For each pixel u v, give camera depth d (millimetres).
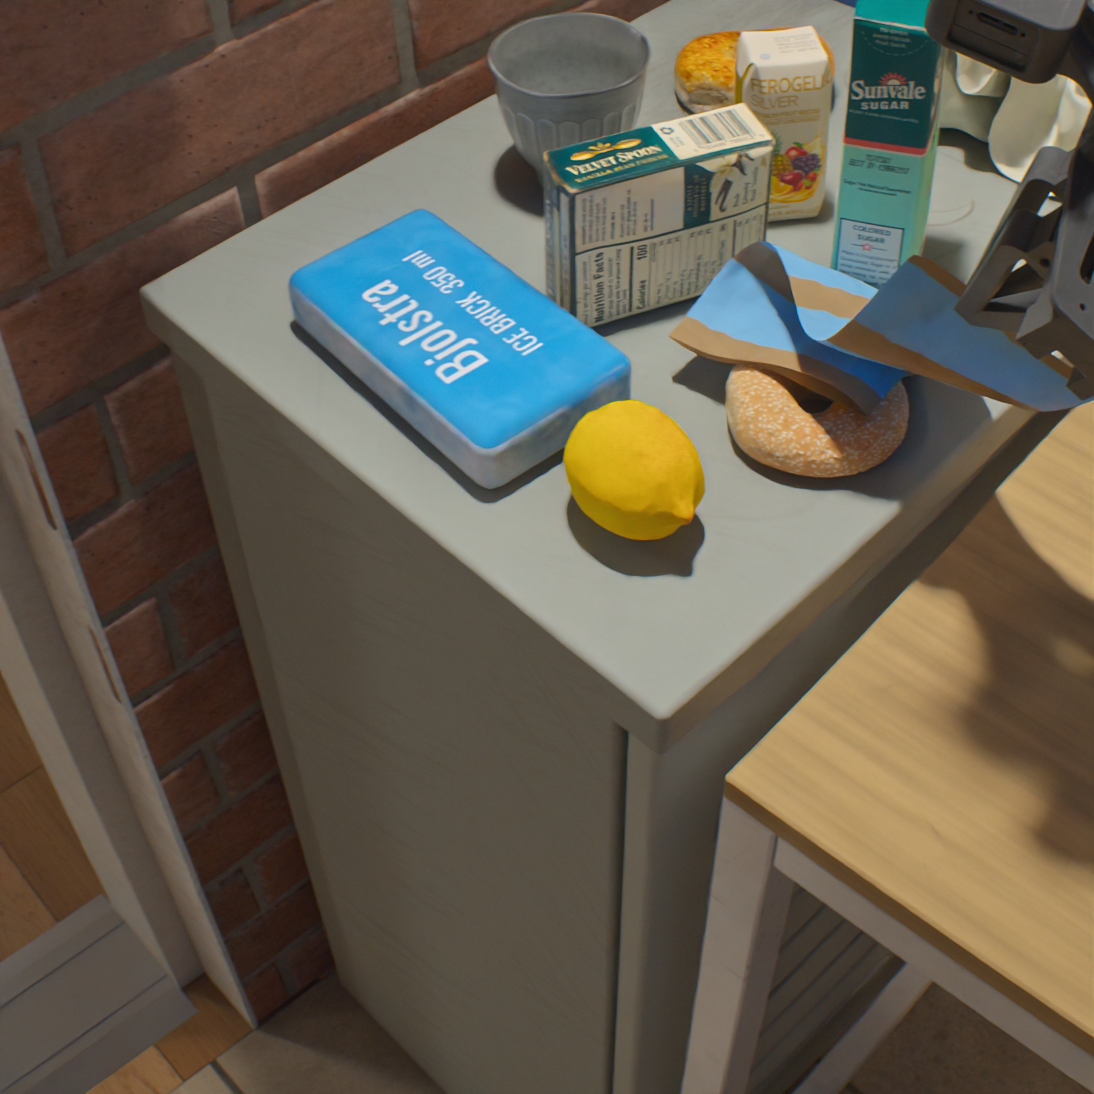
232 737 1080
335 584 813
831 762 597
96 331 824
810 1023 1096
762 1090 1109
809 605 622
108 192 789
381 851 1003
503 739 734
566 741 677
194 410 859
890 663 632
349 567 784
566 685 649
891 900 549
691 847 703
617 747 643
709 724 641
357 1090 1257
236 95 818
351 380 738
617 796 668
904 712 612
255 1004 1291
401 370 693
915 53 624
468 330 708
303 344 762
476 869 866
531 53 839
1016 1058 1213
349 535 763
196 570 974
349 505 743
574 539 648
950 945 533
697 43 898
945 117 841
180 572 965
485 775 778
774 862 605
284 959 1292
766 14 982
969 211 803
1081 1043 498
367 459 696
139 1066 1286
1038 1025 516
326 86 859
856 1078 1221
